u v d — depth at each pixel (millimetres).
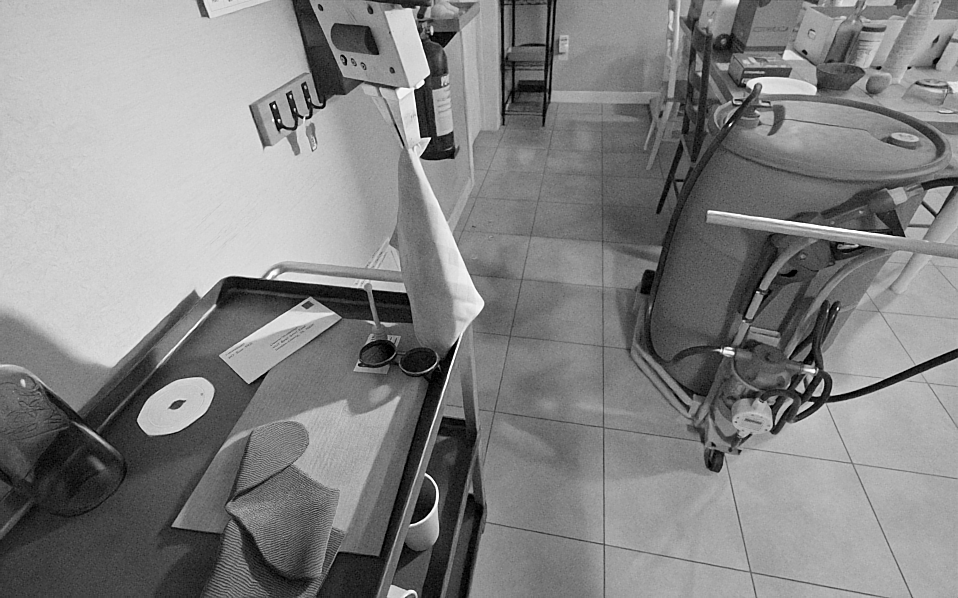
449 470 892
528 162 3096
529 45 3665
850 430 1476
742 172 1064
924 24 1608
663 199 2463
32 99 529
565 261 2231
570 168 3000
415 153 552
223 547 460
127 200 655
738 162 1072
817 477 1363
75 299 598
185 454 563
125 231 656
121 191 645
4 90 503
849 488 1334
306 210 1102
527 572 1204
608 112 3750
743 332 1163
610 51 3674
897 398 1559
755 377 1104
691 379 1466
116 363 662
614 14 3505
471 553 1089
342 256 1302
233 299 789
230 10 791
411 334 699
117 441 582
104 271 632
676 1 2334
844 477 1360
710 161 1154
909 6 2022
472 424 904
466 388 829
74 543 488
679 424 1519
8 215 517
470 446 929
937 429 1465
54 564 472
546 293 2055
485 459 1454
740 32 2073
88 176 599
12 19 504
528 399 1622
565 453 1458
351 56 468
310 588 442
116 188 637
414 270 617
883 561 1187
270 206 968
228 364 671
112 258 641
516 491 1370
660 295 1495
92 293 619
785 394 1046
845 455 1412
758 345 1129
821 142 1022
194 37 739
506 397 1633
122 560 473
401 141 535
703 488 1353
